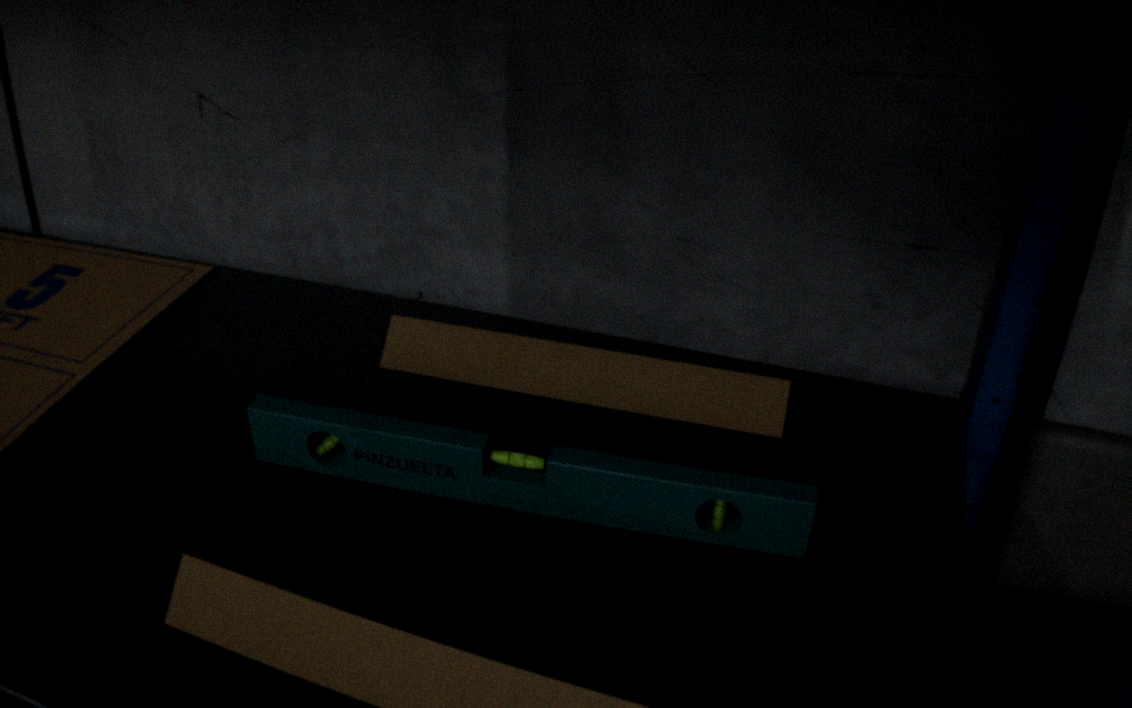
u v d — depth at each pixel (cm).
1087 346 86.9
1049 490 91.4
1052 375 90.8
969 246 86.0
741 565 71.1
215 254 113.0
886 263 89.4
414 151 98.4
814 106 84.2
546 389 87.9
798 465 80.9
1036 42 75.3
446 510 75.5
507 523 74.5
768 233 91.6
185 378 89.2
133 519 73.0
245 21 96.3
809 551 71.1
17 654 61.0
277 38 96.3
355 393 88.0
